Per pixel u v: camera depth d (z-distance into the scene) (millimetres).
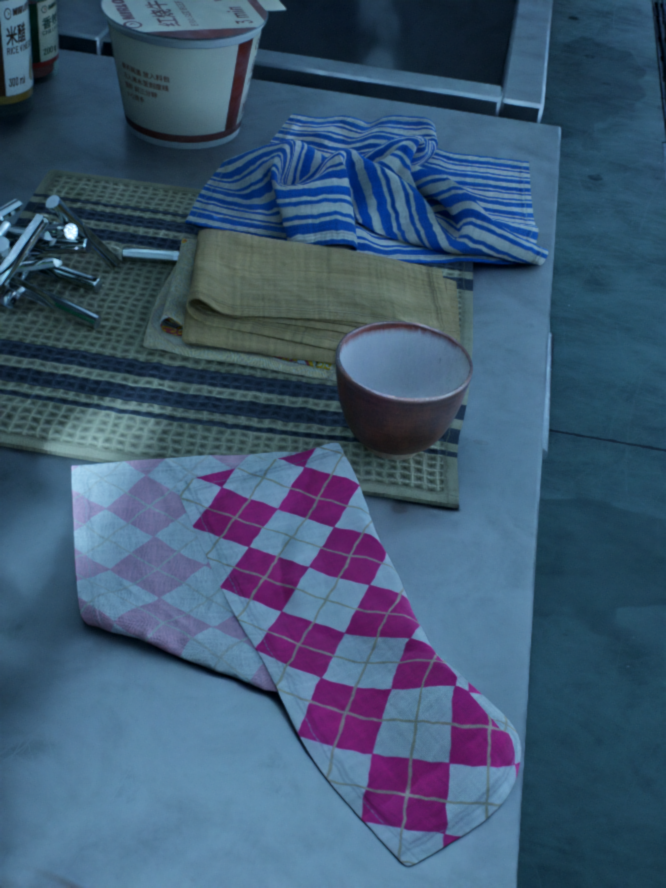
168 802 530
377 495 698
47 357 769
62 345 780
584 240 2754
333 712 566
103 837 514
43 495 674
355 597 629
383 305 824
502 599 644
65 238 795
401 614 613
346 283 837
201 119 1002
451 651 612
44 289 799
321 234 878
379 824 529
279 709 574
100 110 1063
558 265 2656
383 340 729
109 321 806
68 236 793
